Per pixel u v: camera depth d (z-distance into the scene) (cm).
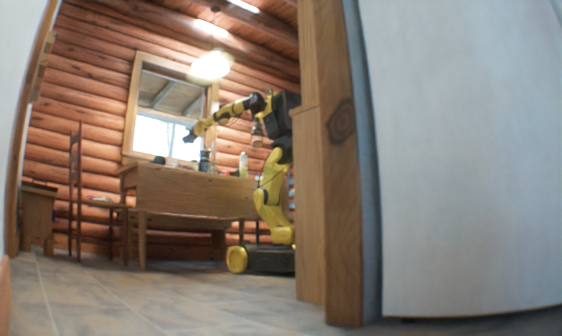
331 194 99.8
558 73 58.4
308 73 152.5
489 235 65.1
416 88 90.1
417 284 75.7
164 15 358.9
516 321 52.7
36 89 172.2
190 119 382.4
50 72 276.0
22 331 44.7
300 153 145.8
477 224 68.3
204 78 400.1
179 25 373.5
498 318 59.7
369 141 103.9
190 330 78.5
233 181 272.8
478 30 77.6
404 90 93.0
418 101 88.8
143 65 359.7
